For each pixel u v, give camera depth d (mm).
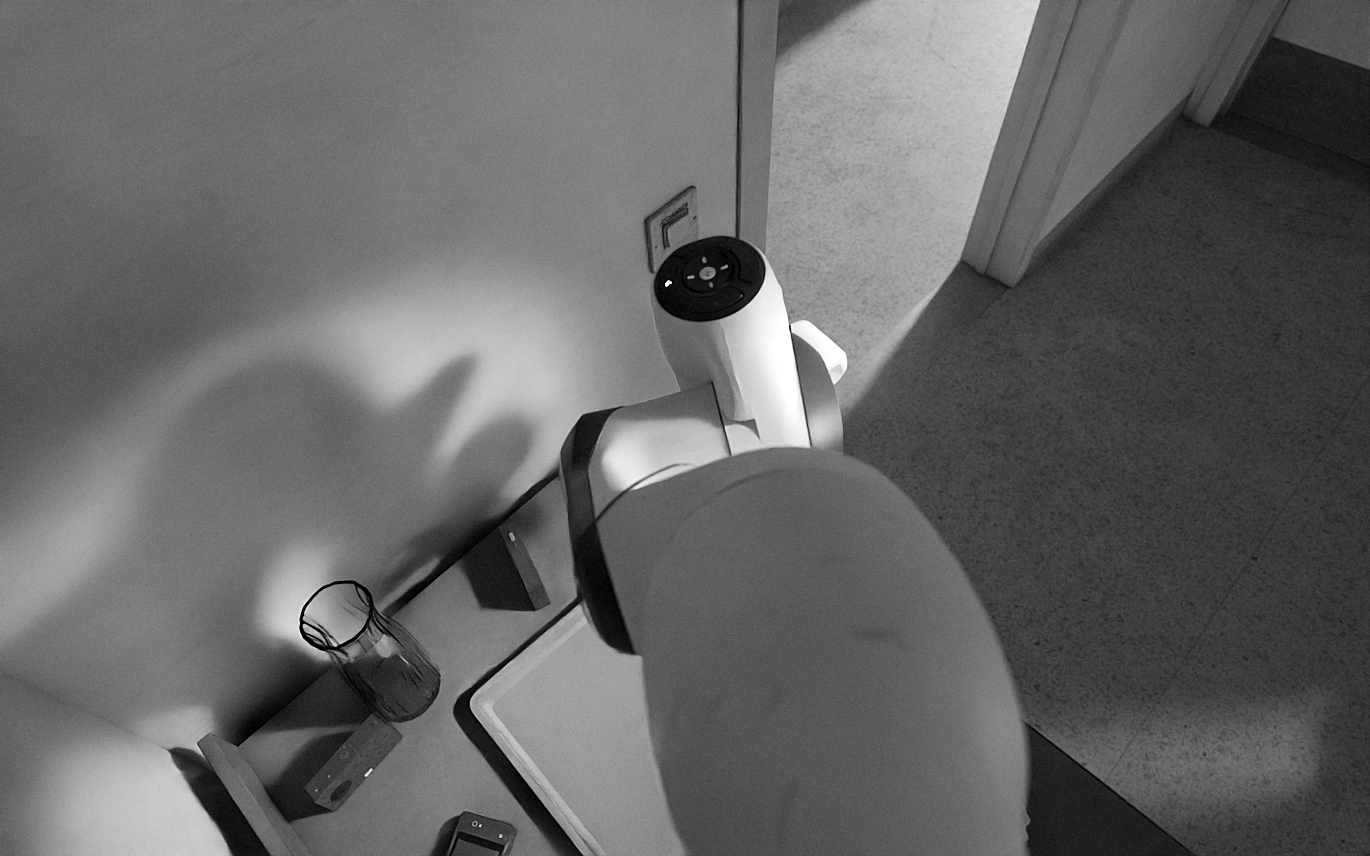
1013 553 1947
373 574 962
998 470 2076
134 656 767
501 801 858
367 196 674
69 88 486
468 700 919
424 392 853
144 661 779
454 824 848
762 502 258
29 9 453
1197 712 1723
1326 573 1876
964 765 187
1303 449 2060
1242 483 2016
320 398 756
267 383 705
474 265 804
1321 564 1889
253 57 551
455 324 830
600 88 795
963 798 187
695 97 905
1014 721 199
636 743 880
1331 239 2452
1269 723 1703
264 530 797
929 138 2819
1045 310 2361
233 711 916
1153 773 1662
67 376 579
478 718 887
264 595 848
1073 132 1991
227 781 826
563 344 981
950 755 186
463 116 698
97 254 549
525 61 713
